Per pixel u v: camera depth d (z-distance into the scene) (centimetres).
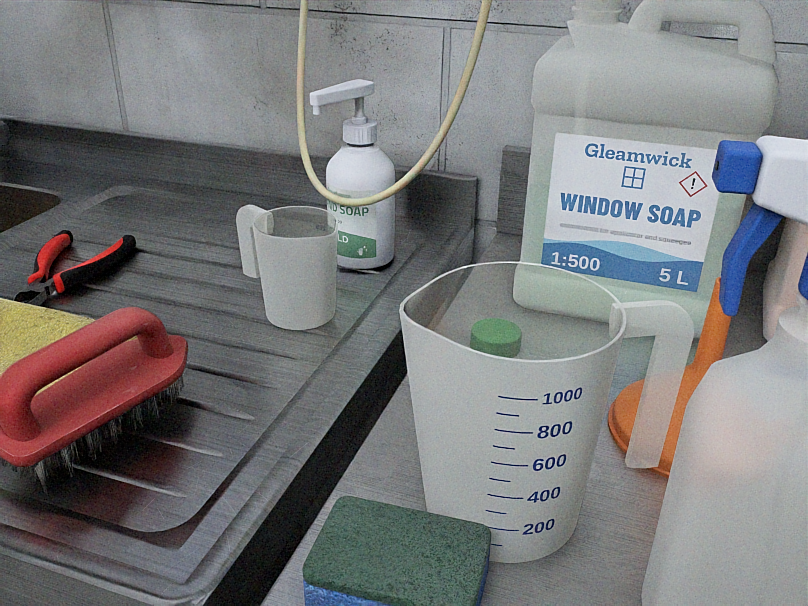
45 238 87.0
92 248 84.8
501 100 83.5
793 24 70.9
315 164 93.3
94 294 75.3
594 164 63.9
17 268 79.5
